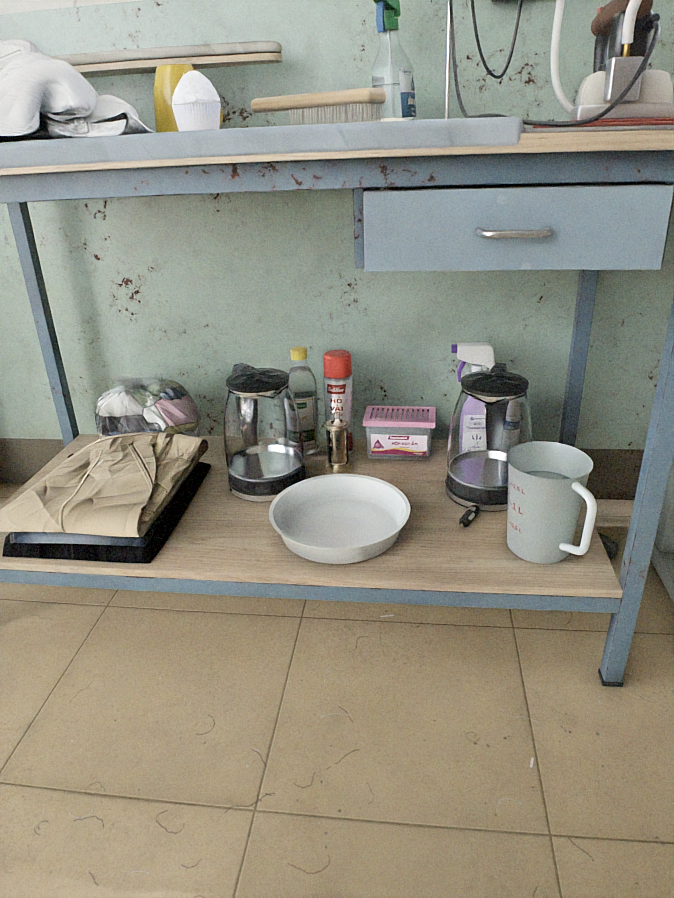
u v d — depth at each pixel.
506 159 0.720
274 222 1.372
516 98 1.213
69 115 0.879
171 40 1.238
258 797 0.893
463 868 0.792
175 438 1.307
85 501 1.092
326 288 1.422
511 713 1.006
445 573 1.016
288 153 0.708
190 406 1.409
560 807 0.859
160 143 0.717
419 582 0.999
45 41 1.264
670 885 0.758
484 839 0.824
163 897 0.773
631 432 1.485
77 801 0.894
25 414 1.664
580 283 1.246
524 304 1.385
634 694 1.027
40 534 1.088
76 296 1.501
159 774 0.931
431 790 0.892
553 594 0.977
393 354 1.471
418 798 0.882
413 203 0.744
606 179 0.716
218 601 1.282
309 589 1.030
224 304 1.467
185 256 1.428
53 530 1.059
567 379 1.344
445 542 1.092
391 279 1.396
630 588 0.955
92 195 0.793
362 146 0.694
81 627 1.226
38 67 0.815
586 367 1.430
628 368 1.419
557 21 0.973
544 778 0.900
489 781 0.900
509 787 0.890
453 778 0.907
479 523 1.140
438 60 1.201
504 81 1.203
